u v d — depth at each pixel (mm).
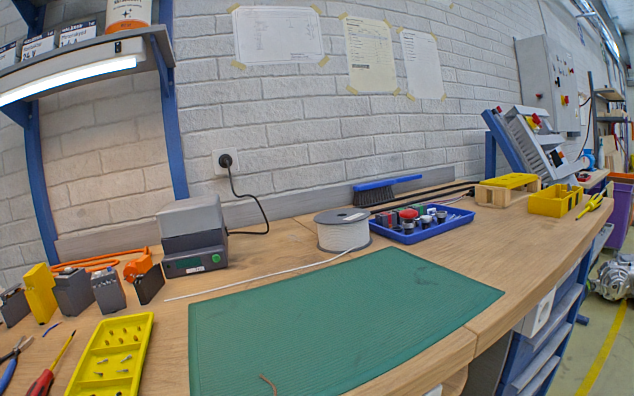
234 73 764
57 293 304
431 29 1050
